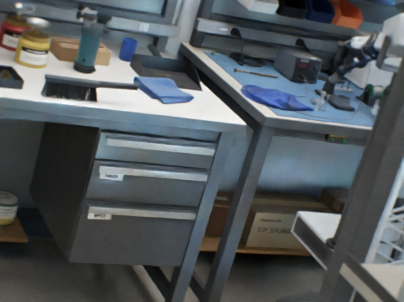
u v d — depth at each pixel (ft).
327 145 14.680
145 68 11.883
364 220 5.369
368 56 11.967
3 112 9.958
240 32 12.955
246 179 11.361
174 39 12.976
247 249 13.568
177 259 11.521
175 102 10.962
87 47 10.986
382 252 10.642
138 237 11.181
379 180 5.289
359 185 5.388
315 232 10.494
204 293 12.001
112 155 10.605
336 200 14.369
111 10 12.252
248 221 13.616
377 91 12.552
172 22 12.862
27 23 11.139
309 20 12.653
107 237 11.022
